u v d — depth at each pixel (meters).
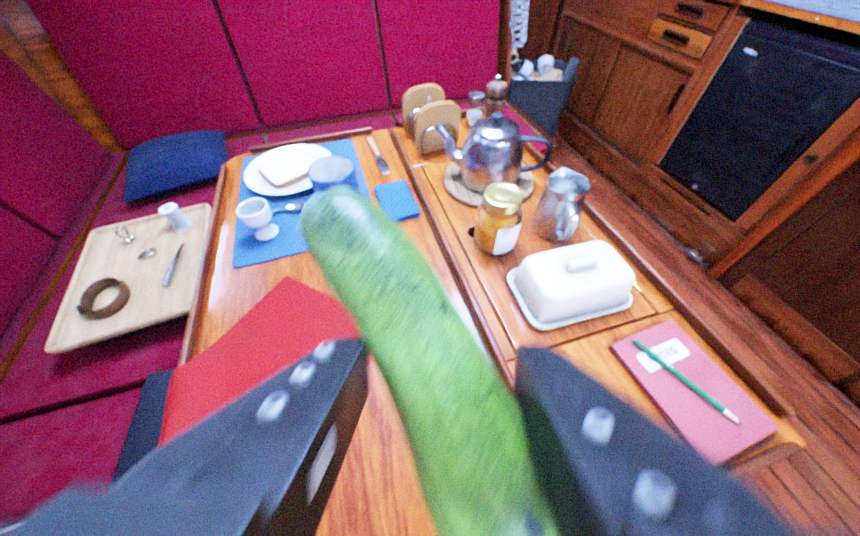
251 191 0.652
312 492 0.071
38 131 1.007
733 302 1.318
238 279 0.509
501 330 0.439
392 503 0.319
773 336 1.218
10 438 0.638
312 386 0.091
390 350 0.110
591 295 0.413
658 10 1.375
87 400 0.714
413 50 1.403
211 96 1.299
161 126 1.314
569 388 0.093
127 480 0.061
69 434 0.637
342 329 0.446
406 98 0.701
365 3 1.275
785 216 1.102
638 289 0.475
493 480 0.093
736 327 1.245
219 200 0.624
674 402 0.365
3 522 0.543
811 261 1.074
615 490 0.061
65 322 0.720
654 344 0.411
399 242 0.119
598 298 0.423
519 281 0.462
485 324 0.423
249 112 1.374
